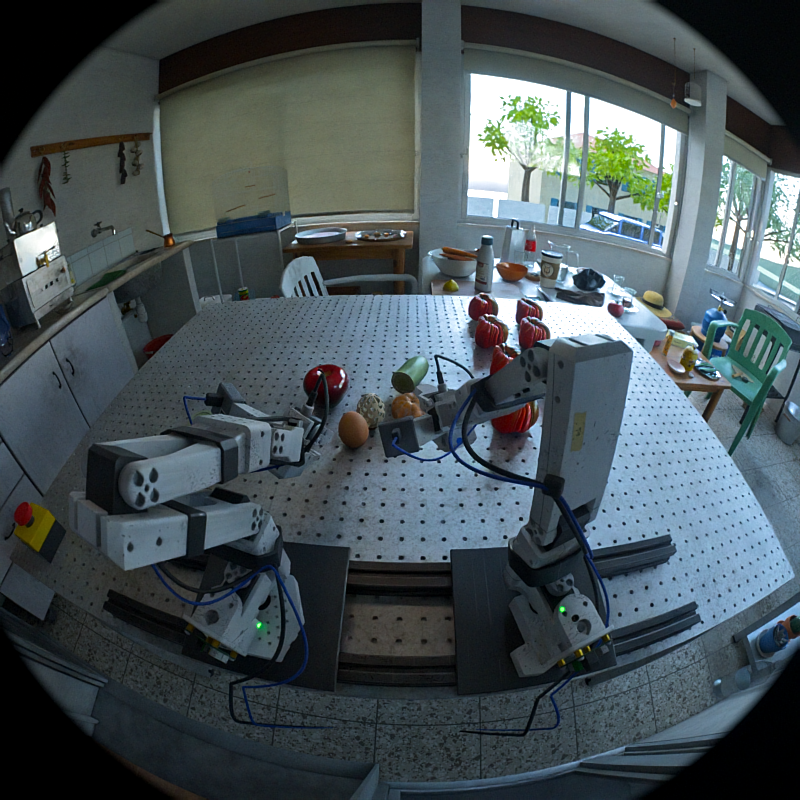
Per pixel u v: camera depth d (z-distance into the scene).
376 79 1.514
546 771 0.503
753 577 0.271
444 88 1.422
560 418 0.185
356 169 1.892
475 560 0.336
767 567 0.273
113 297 1.216
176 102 1.449
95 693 0.513
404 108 1.640
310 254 1.896
